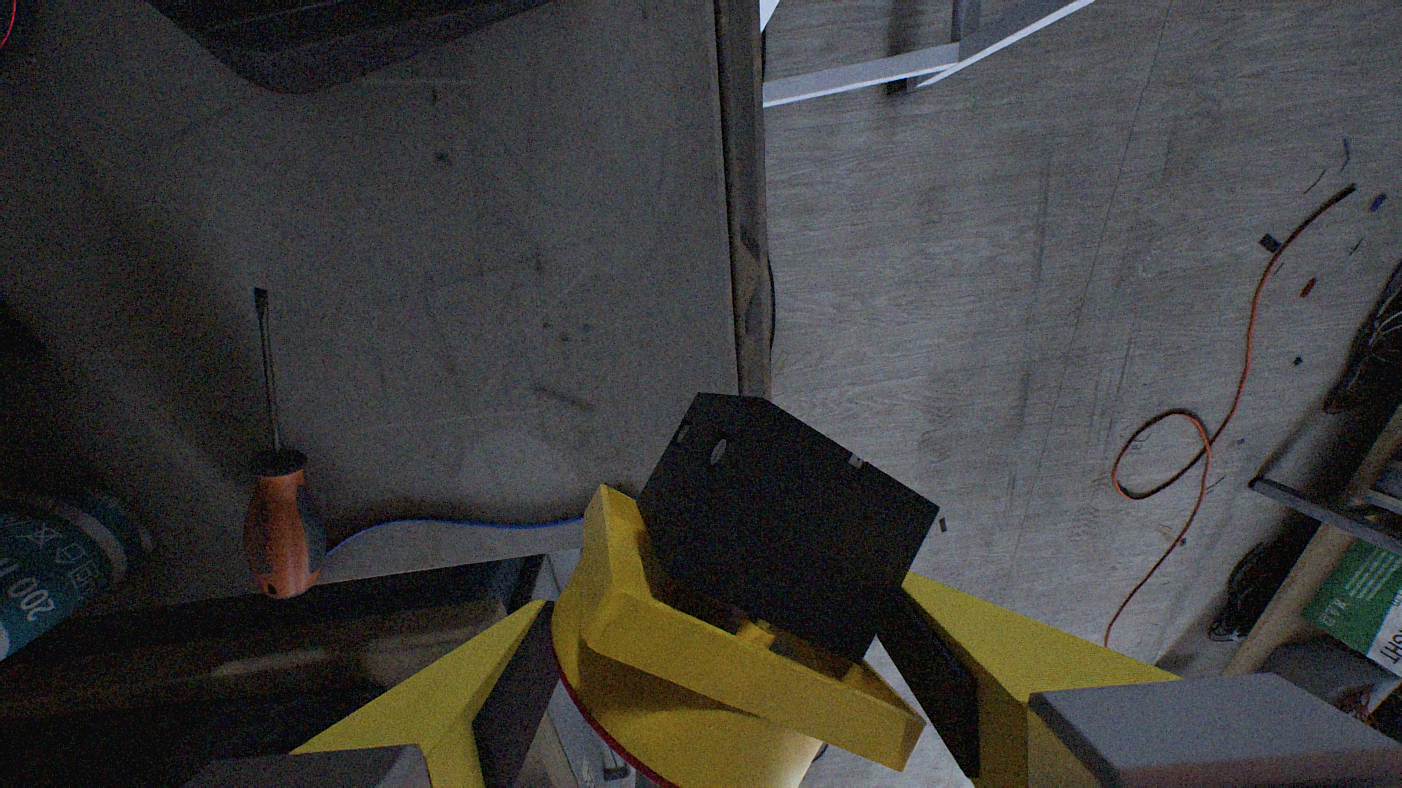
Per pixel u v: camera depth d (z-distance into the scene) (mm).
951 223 931
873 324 1014
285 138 140
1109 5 791
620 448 198
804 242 925
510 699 71
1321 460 1302
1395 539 1056
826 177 875
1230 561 1464
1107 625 1561
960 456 1194
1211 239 990
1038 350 1075
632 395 187
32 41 126
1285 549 1440
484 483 200
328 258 156
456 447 191
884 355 1050
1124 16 800
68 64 129
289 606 291
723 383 188
